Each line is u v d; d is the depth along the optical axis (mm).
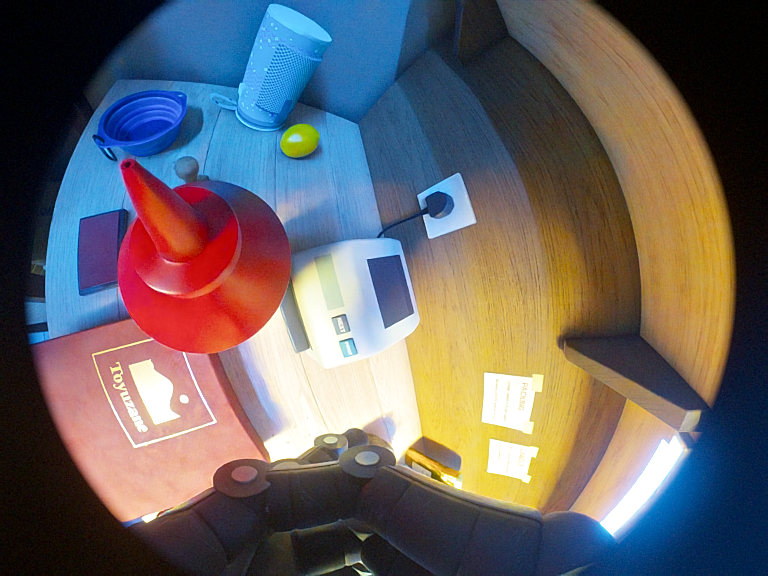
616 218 86
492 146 175
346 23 117
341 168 325
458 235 249
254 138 206
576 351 115
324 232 285
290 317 180
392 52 188
